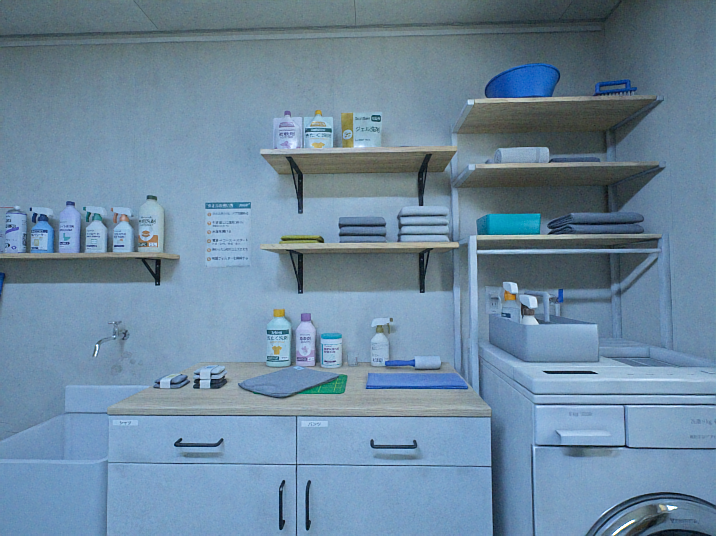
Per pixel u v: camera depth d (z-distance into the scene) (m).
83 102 1.625
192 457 1.003
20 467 1.129
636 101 1.270
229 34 1.616
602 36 1.564
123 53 1.628
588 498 0.843
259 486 0.994
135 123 1.613
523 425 0.911
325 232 1.569
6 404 1.584
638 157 1.374
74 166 1.615
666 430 0.838
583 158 1.392
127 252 1.419
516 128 1.494
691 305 1.151
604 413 0.846
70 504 1.127
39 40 1.642
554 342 1.015
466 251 1.547
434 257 1.550
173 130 1.607
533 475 0.857
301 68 1.599
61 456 1.498
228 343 1.563
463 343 1.533
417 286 1.548
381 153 1.323
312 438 0.995
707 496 0.835
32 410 1.579
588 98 1.261
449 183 1.560
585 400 0.850
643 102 1.278
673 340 1.221
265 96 1.600
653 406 0.844
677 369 0.931
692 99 1.142
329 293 1.558
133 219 1.597
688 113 1.157
